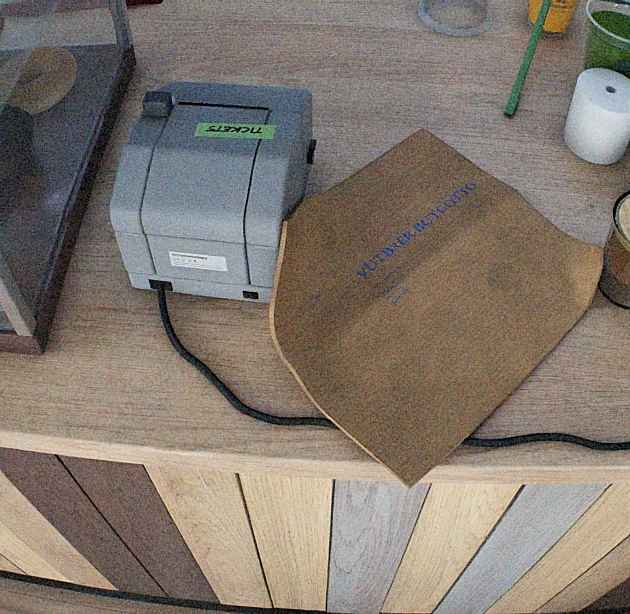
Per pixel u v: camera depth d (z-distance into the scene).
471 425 0.633
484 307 0.705
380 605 1.235
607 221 0.771
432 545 0.930
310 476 0.651
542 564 0.995
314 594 1.196
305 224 0.723
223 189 0.627
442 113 0.861
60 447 0.648
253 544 0.957
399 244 0.745
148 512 0.888
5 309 0.617
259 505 0.831
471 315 0.700
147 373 0.672
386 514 0.823
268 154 0.636
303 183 0.761
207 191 0.628
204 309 0.710
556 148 0.831
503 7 0.992
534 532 0.869
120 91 0.861
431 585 1.113
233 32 0.952
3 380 0.666
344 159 0.818
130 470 0.774
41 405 0.653
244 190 0.626
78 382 0.666
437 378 0.663
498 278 0.724
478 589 1.122
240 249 0.645
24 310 0.629
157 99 0.660
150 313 0.708
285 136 0.652
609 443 0.621
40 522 0.988
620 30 0.810
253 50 0.929
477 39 0.946
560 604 1.227
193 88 0.714
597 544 0.916
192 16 0.976
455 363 0.672
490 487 0.753
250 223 0.621
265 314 0.707
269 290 0.690
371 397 0.651
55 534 1.031
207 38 0.946
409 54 0.924
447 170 0.803
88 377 0.669
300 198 0.741
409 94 0.879
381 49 0.929
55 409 0.651
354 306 0.704
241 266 0.665
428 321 0.697
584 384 0.662
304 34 0.947
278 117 0.671
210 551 1.005
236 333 0.696
